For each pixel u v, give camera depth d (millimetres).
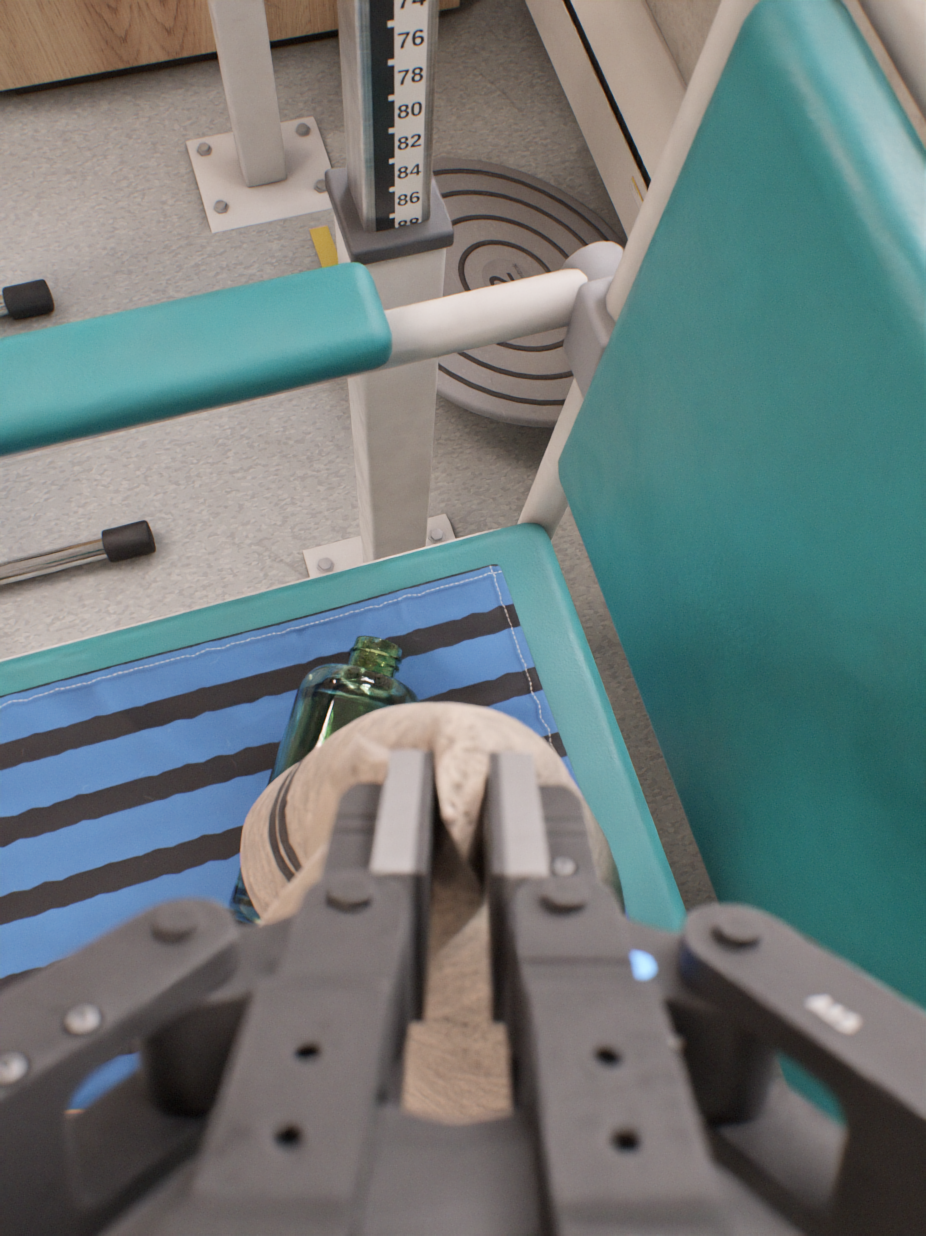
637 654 450
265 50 1141
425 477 857
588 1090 84
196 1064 110
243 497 1190
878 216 244
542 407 1149
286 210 1319
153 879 543
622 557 439
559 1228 70
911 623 263
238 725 572
